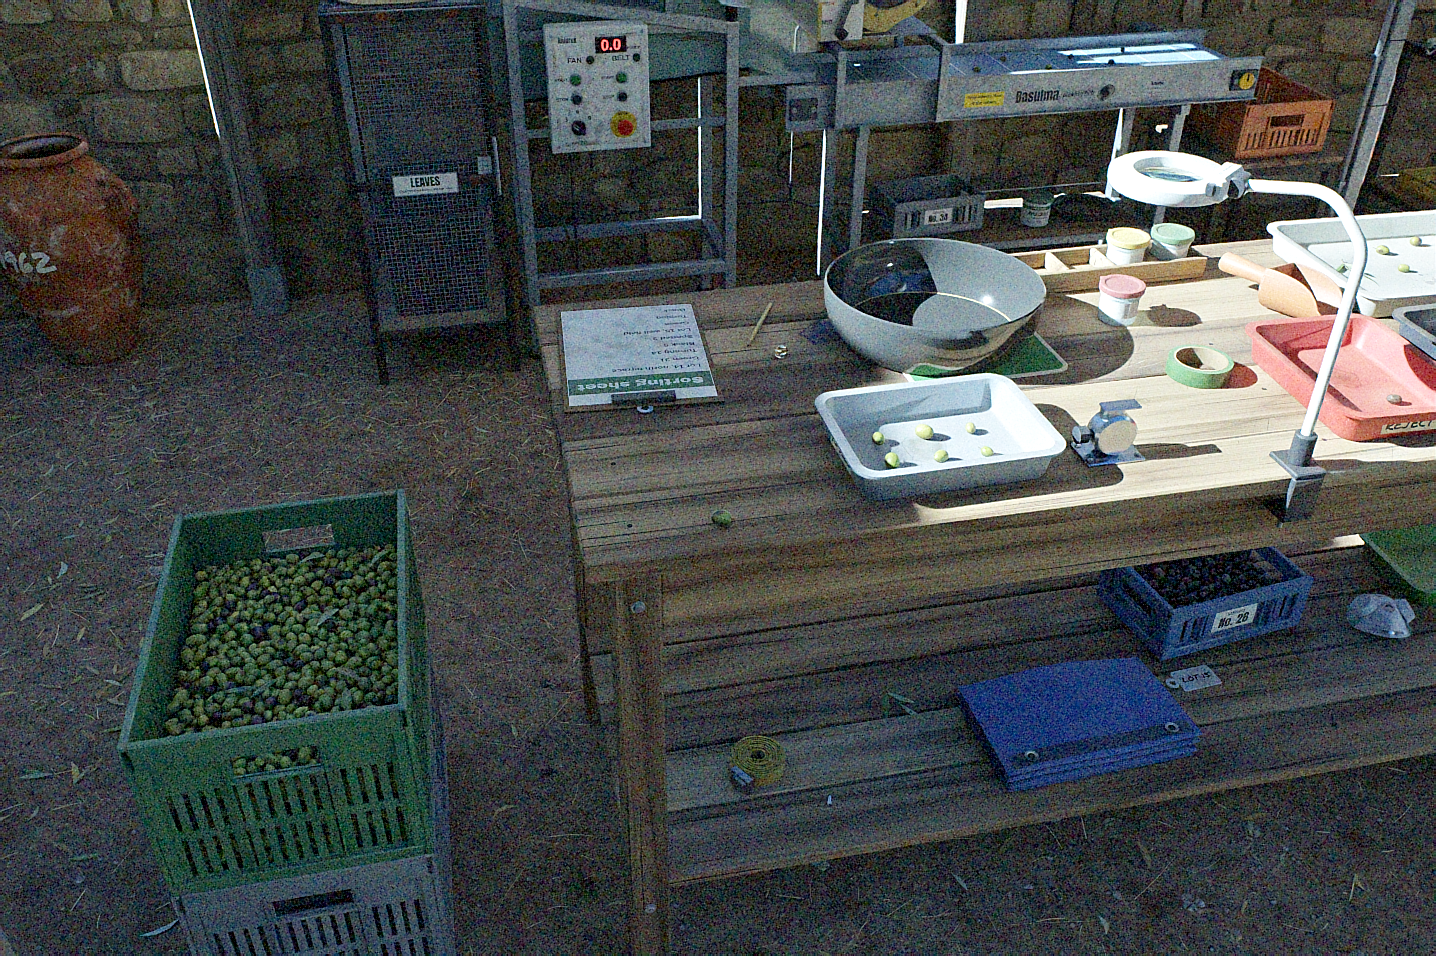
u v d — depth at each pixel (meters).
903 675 2.159
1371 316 1.942
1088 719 1.983
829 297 1.825
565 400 1.727
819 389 1.759
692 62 3.330
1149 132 4.114
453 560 2.833
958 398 1.687
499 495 3.051
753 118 4.005
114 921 2.022
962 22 3.844
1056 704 2.008
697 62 3.333
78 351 3.570
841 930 2.006
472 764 2.307
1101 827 2.182
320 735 1.600
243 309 3.923
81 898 2.060
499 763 2.310
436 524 2.950
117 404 3.419
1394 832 2.171
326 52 2.978
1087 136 4.288
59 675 2.513
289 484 3.094
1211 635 2.196
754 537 1.463
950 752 2.007
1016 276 1.923
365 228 3.468
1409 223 2.191
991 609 2.308
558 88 3.164
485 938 1.994
